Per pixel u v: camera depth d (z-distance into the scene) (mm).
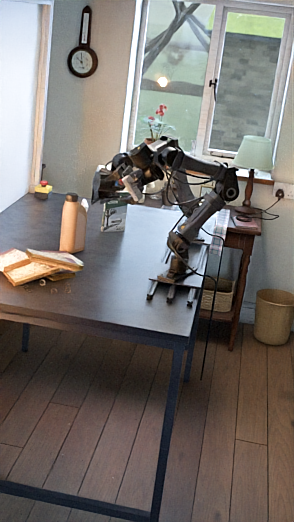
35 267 2479
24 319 2289
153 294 2466
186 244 2554
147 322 2259
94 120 4433
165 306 2397
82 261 2725
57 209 3362
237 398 3697
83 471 2978
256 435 3382
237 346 4283
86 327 2258
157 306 2390
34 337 4100
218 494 2933
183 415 3480
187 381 3792
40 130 3526
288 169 4301
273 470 3132
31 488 2505
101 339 4170
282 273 4500
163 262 2756
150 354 4057
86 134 4468
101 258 2781
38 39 3360
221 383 3827
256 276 4538
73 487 2873
